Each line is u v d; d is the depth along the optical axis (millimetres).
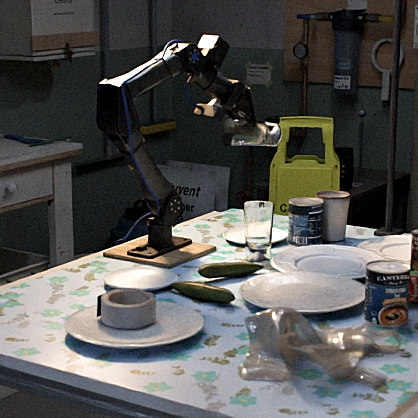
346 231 2804
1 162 3334
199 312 2147
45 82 4369
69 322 2028
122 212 4922
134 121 2412
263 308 2170
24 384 1919
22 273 3631
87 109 4615
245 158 4950
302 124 3706
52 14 3952
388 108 4477
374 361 1875
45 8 3916
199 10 4937
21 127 4286
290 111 4758
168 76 2480
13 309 2171
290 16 4643
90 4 4124
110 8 4653
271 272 2428
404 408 1705
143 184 2520
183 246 2610
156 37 4872
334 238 2686
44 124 4398
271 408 1676
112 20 4676
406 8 4324
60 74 4439
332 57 4563
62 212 3656
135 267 2414
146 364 1865
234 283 2344
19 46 3926
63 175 3634
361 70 4495
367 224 4643
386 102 4476
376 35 4424
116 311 2015
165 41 5024
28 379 1911
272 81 4782
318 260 2486
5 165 3352
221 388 1757
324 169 3676
